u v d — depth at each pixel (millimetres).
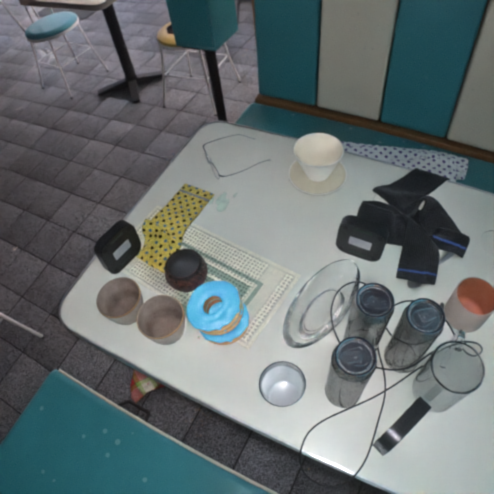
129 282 804
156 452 902
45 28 2471
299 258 861
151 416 1432
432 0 1073
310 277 832
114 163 2259
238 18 3076
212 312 772
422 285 791
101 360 1580
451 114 1296
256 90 2516
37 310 1747
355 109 1464
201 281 811
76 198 2132
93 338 803
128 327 810
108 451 911
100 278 887
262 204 959
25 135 2553
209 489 844
